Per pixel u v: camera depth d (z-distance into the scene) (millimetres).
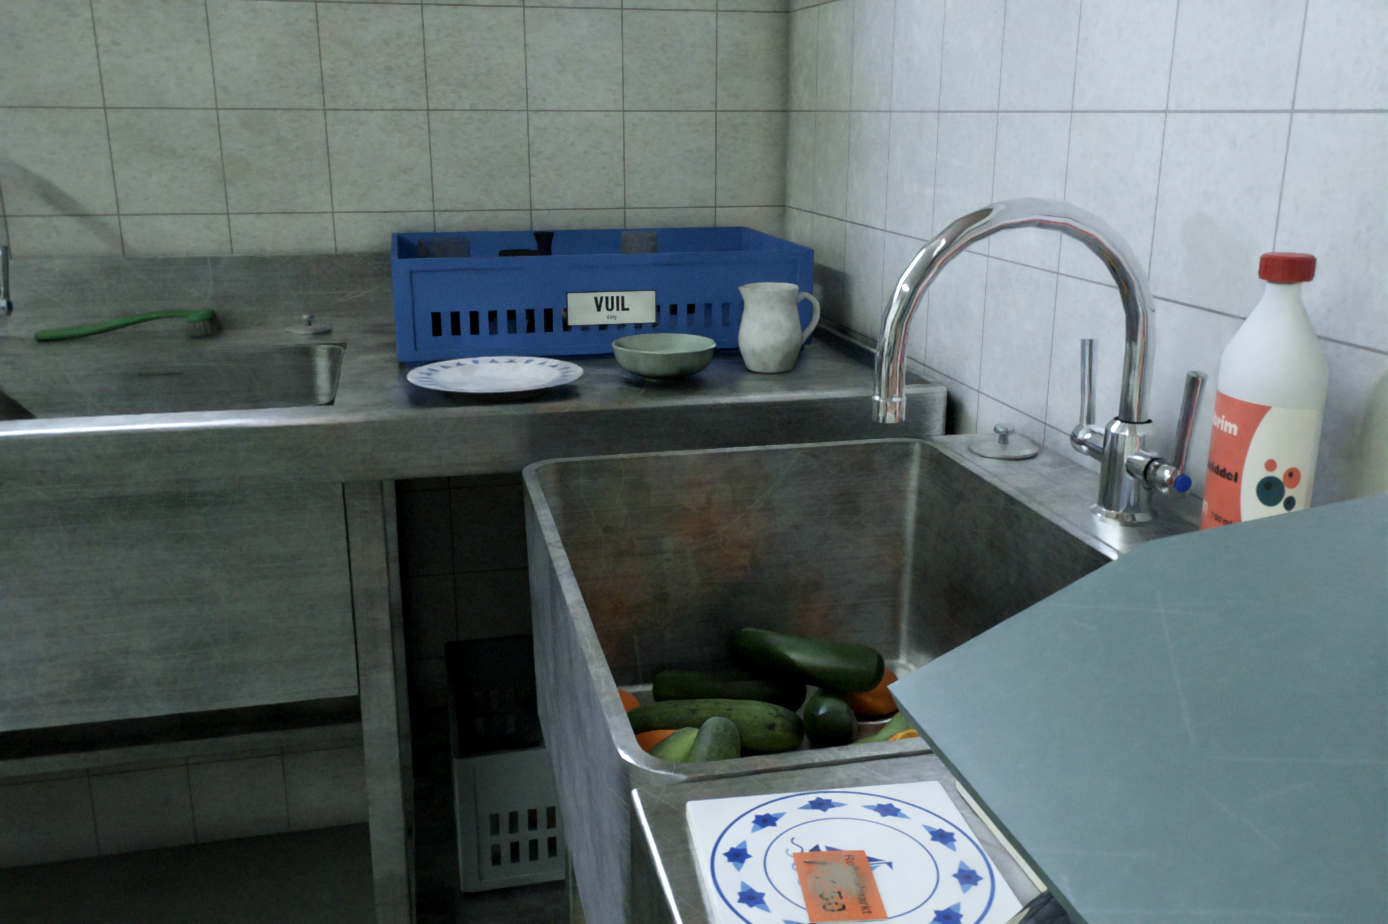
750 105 1973
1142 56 1036
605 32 1893
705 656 1254
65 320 1817
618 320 1632
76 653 1274
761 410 1345
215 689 1318
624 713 680
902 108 1532
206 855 2062
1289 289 793
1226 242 944
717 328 1666
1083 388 1049
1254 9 900
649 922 571
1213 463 845
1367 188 805
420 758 1923
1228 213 940
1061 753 102
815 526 1247
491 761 1538
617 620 1223
